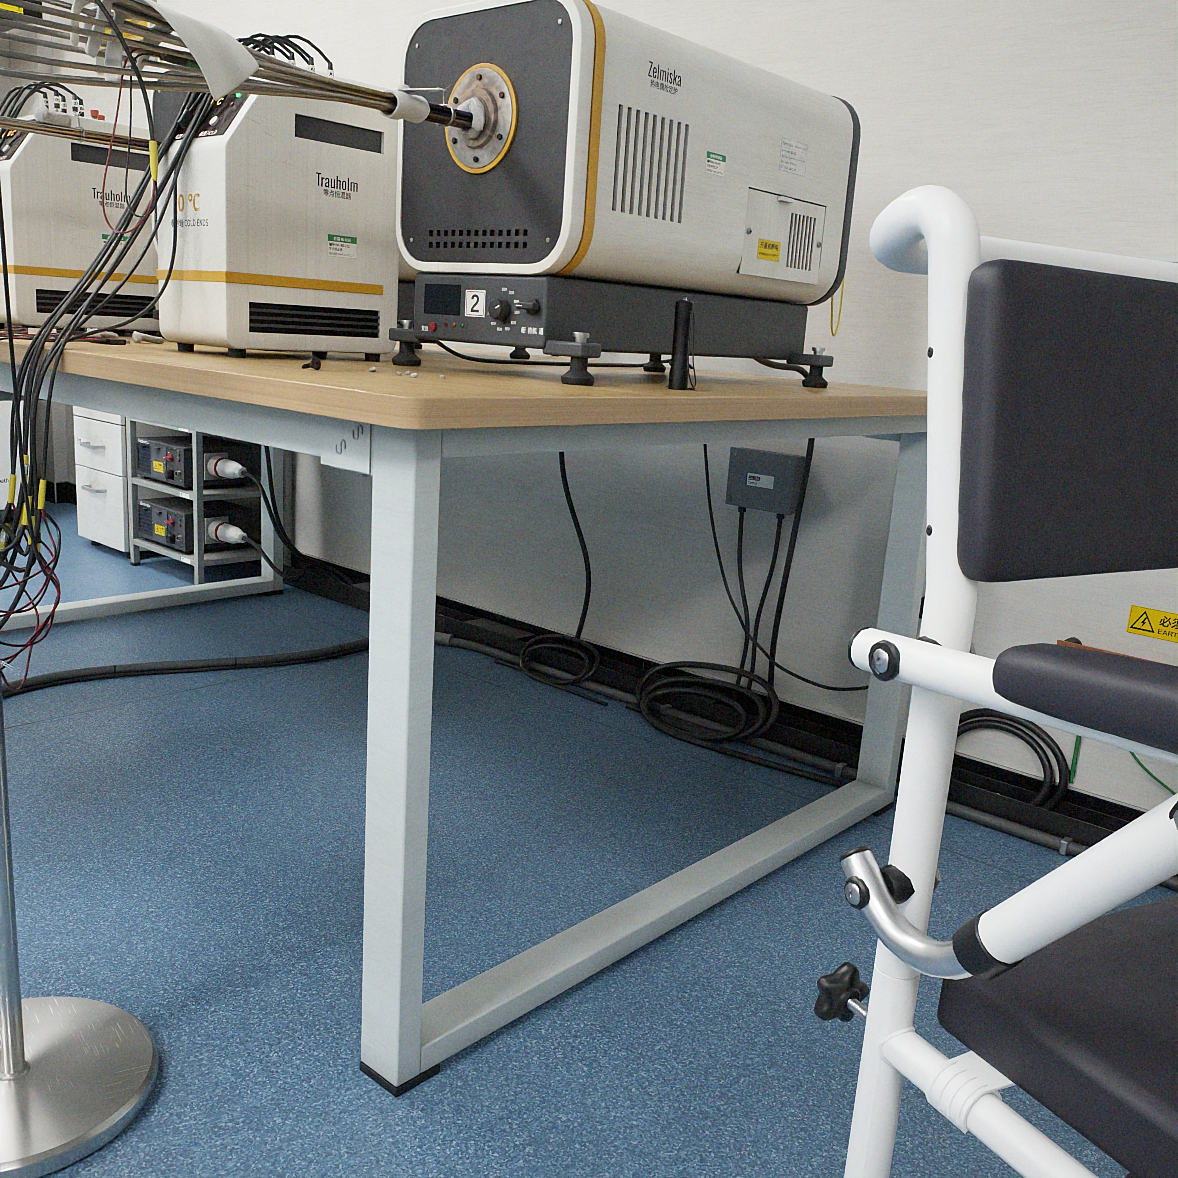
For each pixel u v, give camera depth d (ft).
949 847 6.496
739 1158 3.917
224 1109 3.985
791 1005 4.845
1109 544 2.147
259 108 4.783
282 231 4.983
